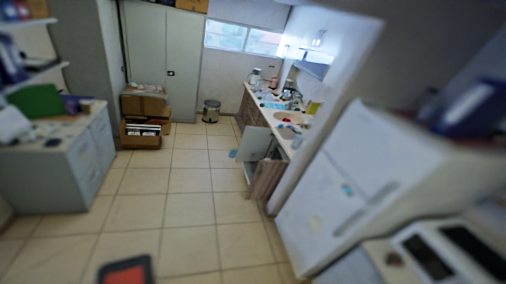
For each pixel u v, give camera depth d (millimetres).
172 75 3101
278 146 2586
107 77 2417
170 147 3022
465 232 1123
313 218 1549
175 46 2838
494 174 986
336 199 1339
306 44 2686
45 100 1634
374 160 1096
